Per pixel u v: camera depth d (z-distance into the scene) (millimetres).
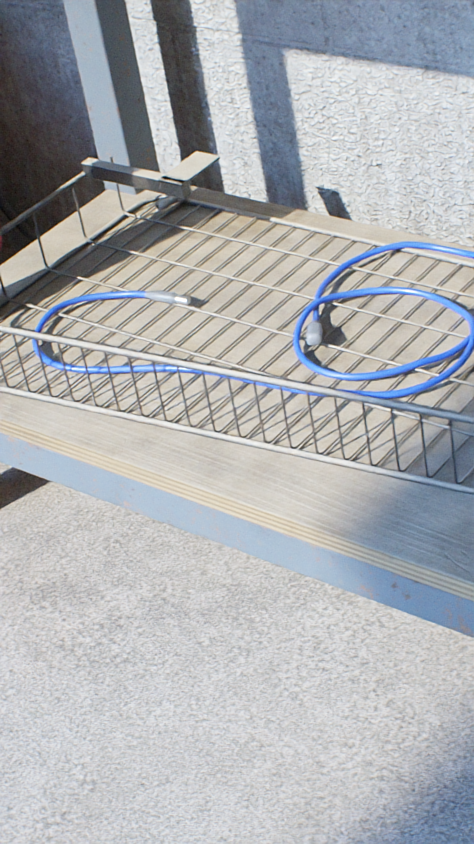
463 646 1391
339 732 1333
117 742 1362
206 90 1730
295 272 1548
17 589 1544
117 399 1418
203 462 1324
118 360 1469
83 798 1317
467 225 1613
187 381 1417
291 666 1403
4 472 1702
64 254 1647
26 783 1340
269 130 1706
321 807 1271
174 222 1667
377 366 1398
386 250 1538
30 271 1629
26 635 1489
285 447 1313
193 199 1690
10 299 1577
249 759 1324
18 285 1610
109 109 1679
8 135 1977
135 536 1582
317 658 1407
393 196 1652
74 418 1404
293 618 1452
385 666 1386
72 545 1585
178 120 1782
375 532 1219
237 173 1772
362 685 1372
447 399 1343
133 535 1584
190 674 1414
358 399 1237
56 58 1847
